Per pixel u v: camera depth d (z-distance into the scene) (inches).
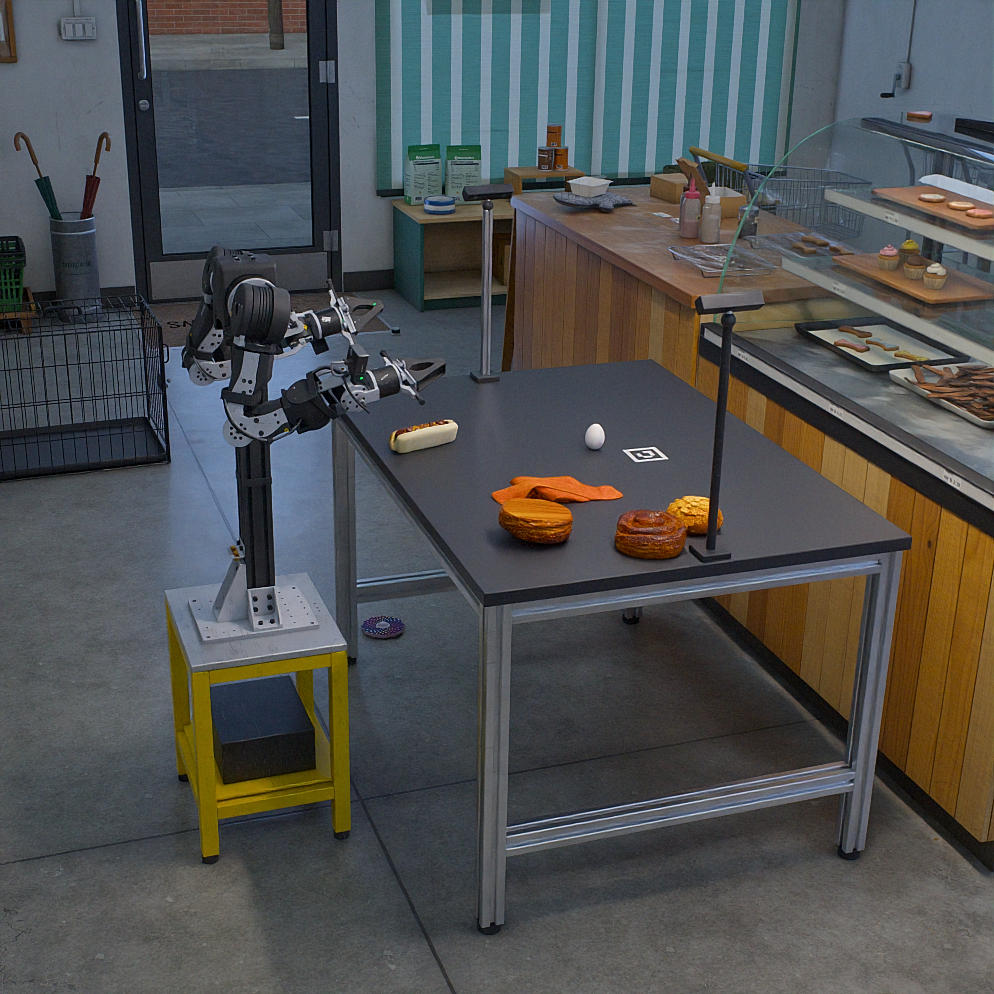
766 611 155.90
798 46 312.97
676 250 176.31
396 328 271.30
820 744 146.13
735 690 155.51
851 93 314.40
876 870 127.69
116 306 284.99
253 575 125.45
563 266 197.51
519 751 143.89
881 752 141.96
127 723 147.19
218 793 125.86
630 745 145.28
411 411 142.90
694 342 164.94
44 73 266.47
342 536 153.12
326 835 130.77
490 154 297.92
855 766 125.35
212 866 126.40
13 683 153.92
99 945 116.88
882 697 123.41
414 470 128.85
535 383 151.49
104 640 162.84
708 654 162.60
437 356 260.62
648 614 171.13
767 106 314.29
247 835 130.54
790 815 134.94
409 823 132.66
